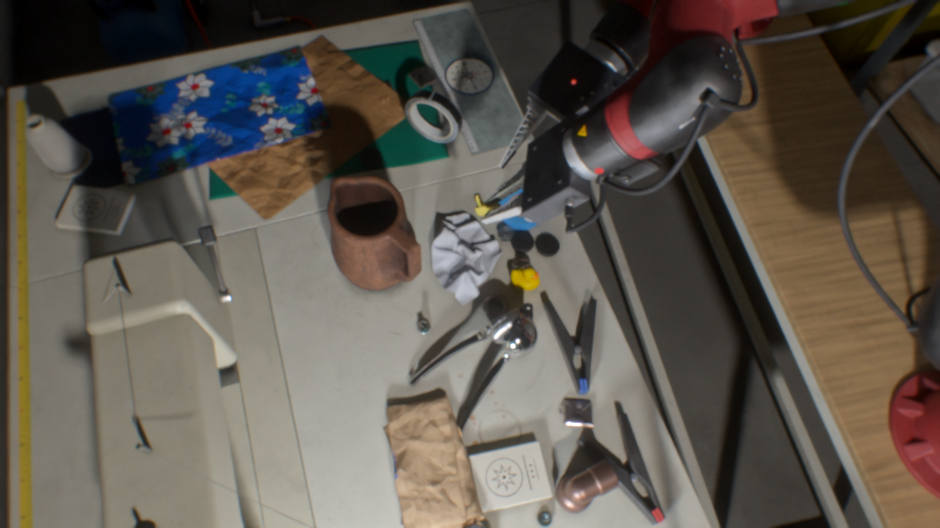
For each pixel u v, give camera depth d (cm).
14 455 86.8
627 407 94.2
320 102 117.3
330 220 85.9
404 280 94.6
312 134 114.0
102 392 64.1
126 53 189.9
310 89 118.6
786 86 124.1
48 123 100.4
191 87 117.5
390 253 89.9
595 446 89.1
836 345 99.4
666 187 205.8
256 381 93.1
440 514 82.8
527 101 219.5
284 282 100.6
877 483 89.9
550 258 105.1
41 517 83.4
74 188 104.6
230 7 232.9
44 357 93.2
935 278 105.9
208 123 113.7
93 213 102.7
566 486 83.9
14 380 91.4
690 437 168.9
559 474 89.3
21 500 84.2
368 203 94.9
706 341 181.8
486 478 86.8
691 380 176.2
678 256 194.2
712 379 176.7
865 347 99.5
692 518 87.5
